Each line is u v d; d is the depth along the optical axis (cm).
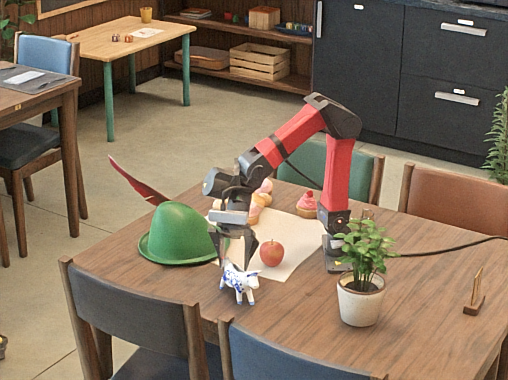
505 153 291.1
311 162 282.0
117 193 444.6
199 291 215.5
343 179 221.5
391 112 488.0
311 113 211.2
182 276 222.1
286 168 286.2
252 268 226.0
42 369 306.9
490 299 211.9
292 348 193.4
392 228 247.3
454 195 257.2
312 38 503.2
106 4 559.6
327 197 223.2
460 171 473.8
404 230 246.1
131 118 545.9
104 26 549.9
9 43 453.9
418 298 212.7
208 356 239.1
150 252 232.6
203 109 562.0
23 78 370.1
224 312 206.8
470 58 451.7
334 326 201.5
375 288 201.9
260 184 211.7
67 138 379.4
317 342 195.5
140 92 592.8
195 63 603.4
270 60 571.6
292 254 233.1
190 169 473.5
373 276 205.4
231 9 606.0
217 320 184.9
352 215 254.8
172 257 228.4
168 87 603.1
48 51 396.5
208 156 490.4
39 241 396.1
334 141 216.6
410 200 262.9
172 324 194.1
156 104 570.4
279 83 574.0
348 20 483.9
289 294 214.5
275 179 278.0
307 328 200.7
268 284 218.8
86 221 415.3
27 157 372.8
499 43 440.1
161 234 228.3
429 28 458.9
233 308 208.5
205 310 207.5
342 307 201.1
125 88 595.4
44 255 384.2
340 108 210.9
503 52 440.5
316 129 213.0
